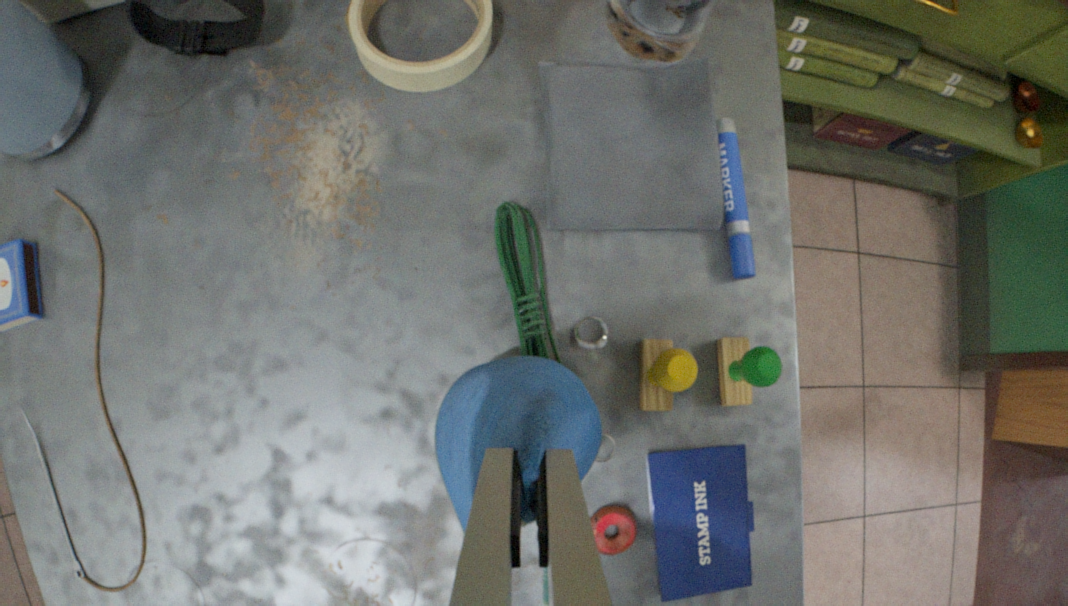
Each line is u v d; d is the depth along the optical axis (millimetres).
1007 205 1132
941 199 1240
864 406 1367
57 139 172
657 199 328
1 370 209
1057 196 1000
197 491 292
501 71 277
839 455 1384
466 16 254
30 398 224
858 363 1324
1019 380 1440
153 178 218
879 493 1462
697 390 398
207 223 243
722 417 411
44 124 156
